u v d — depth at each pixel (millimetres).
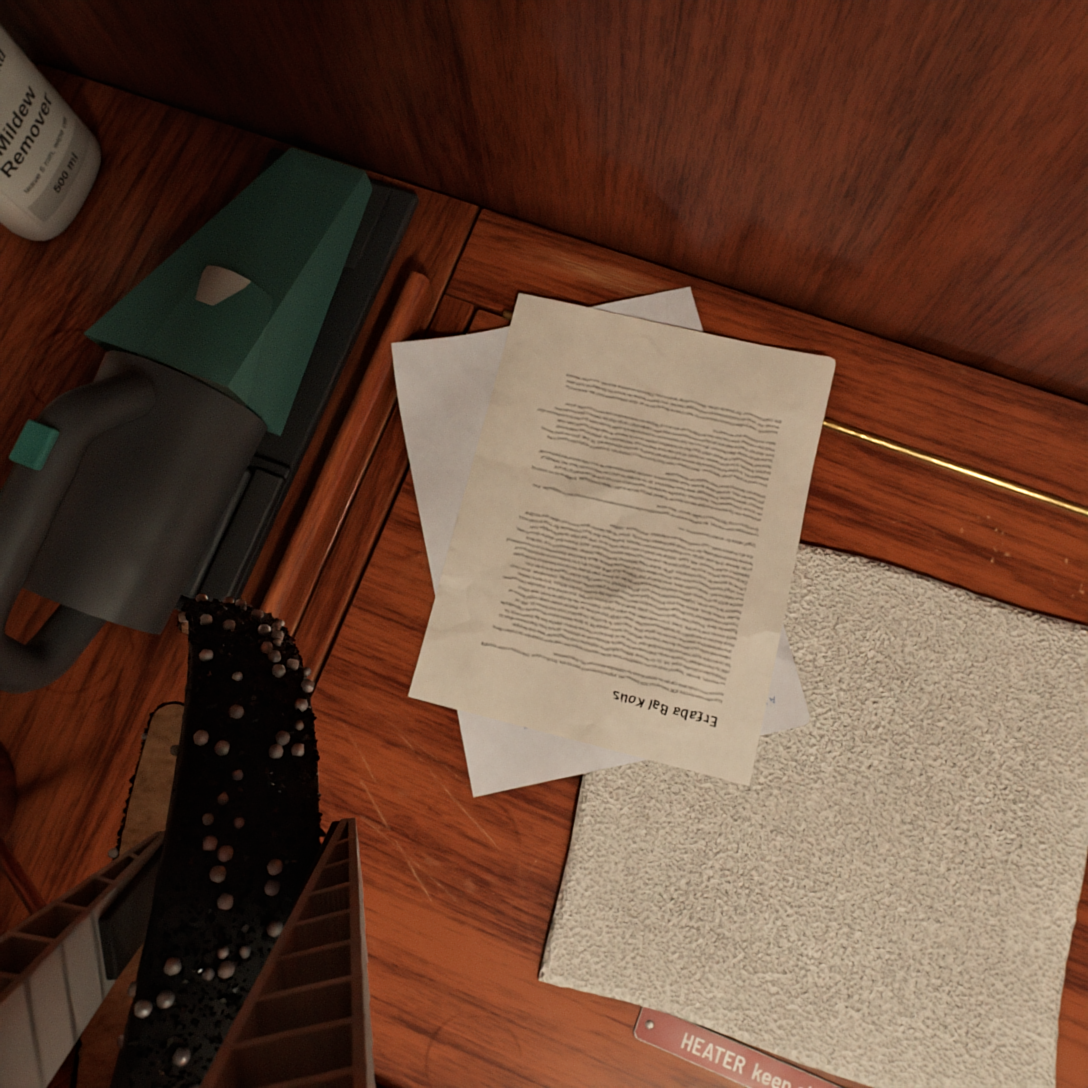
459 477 576
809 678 536
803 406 570
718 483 563
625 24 416
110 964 150
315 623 564
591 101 476
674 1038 502
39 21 614
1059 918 500
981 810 516
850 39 376
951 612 538
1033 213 432
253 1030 117
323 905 149
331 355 590
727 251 563
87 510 474
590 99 475
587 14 419
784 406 571
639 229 577
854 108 412
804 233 515
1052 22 335
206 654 189
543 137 523
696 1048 500
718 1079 498
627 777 529
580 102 480
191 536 506
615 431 576
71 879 540
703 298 594
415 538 571
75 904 155
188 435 489
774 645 538
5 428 603
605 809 526
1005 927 502
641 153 502
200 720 175
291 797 173
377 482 580
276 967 128
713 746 530
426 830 534
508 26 446
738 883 515
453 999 514
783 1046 495
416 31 476
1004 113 383
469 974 517
